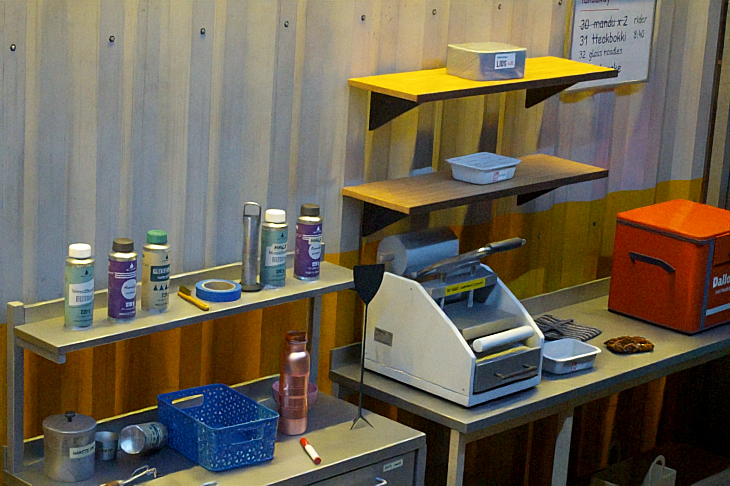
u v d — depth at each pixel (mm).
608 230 5852
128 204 4362
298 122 4714
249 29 4521
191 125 4415
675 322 5479
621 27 5554
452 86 4740
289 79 4615
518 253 5508
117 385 4447
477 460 5634
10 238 4099
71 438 4139
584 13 5404
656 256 5491
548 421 5856
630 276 5571
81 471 4173
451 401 4777
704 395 6347
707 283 5449
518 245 4760
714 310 5518
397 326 4849
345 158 4834
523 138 5406
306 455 4426
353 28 4740
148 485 4183
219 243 4624
